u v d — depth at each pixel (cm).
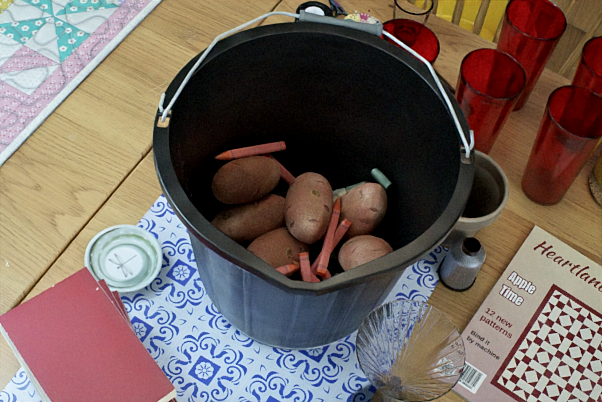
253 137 114.5
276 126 114.6
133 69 134.8
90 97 131.1
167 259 117.1
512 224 125.4
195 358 109.7
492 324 115.6
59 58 134.2
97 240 115.3
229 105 108.1
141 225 119.6
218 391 107.6
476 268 114.5
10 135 125.4
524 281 119.7
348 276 87.1
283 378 109.4
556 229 125.6
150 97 132.1
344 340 113.0
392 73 105.5
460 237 116.1
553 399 110.4
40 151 124.9
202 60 100.9
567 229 125.8
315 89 110.9
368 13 137.2
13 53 134.0
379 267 88.0
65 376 94.7
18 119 127.1
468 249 116.6
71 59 134.3
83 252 116.6
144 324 111.6
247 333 108.4
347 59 107.1
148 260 115.6
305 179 113.1
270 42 104.9
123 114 129.9
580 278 120.8
